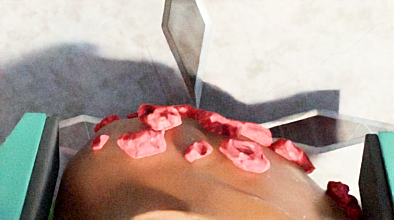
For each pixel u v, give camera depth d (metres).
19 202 0.154
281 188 0.161
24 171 0.160
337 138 0.194
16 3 0.193
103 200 0.157
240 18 0.187
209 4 0.187
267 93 0.193
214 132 0.170
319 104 0.192
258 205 0.155
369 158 0.169
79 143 0.204
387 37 0.184
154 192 0.154
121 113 0.199
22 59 0.198
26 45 0.197
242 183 0.158
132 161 0.160
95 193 0.159
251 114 0.195
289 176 0.166
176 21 0.190
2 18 0.195
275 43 0.188
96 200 0.158
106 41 0.194
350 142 0.194
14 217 0.151
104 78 0.197
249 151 0.163
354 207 0.168
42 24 0.194
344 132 0.193
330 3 0.183
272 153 0.173
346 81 0.189
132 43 0.193
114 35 0.193
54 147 0.172
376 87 0.189
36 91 0.200
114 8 0.191
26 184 0.158
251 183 0.159
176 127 0.167
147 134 0.160
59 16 0.193
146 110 0.168
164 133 0.165
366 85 0.189
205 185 0.155
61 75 0.198
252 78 0.192
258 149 0.163
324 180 0.198
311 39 0.187
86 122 0.201
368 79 0.188
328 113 0.192
